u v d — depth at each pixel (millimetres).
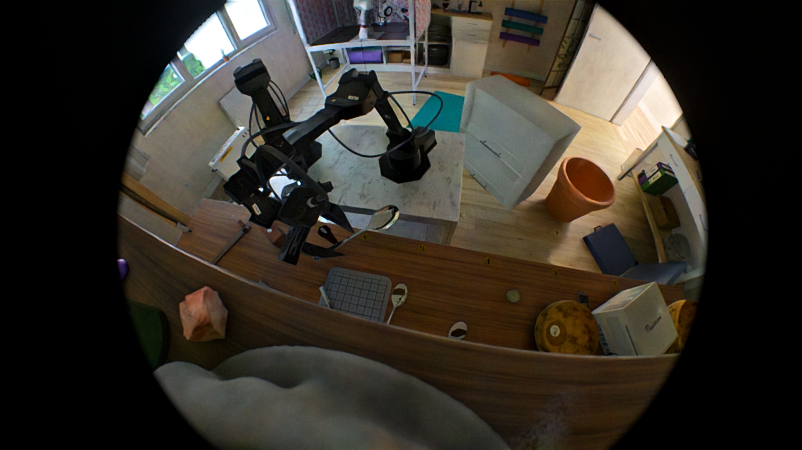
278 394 70
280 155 183
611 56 1557
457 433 79
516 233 1549
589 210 1233
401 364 108
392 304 594
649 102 2390
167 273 135
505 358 106
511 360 105
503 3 1919
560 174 1293
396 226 1332
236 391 65
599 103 2139
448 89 2553
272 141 252
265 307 123
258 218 256
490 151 1454
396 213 416
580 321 501
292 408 65
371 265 651
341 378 92
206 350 108
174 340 108
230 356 107
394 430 76
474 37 2160
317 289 620
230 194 238
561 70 2208
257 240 707
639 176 1570
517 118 1091
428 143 798
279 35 2054
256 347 111
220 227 743
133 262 140
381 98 448
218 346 110
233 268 657
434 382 103
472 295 597
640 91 1704
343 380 92
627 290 527
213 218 768
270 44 1993
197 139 1566
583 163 1371
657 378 84
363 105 362
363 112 373
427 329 559
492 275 622
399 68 2833
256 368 93
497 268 631
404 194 728
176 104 1206
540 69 2609
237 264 664
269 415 58
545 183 1768
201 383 64
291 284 629
